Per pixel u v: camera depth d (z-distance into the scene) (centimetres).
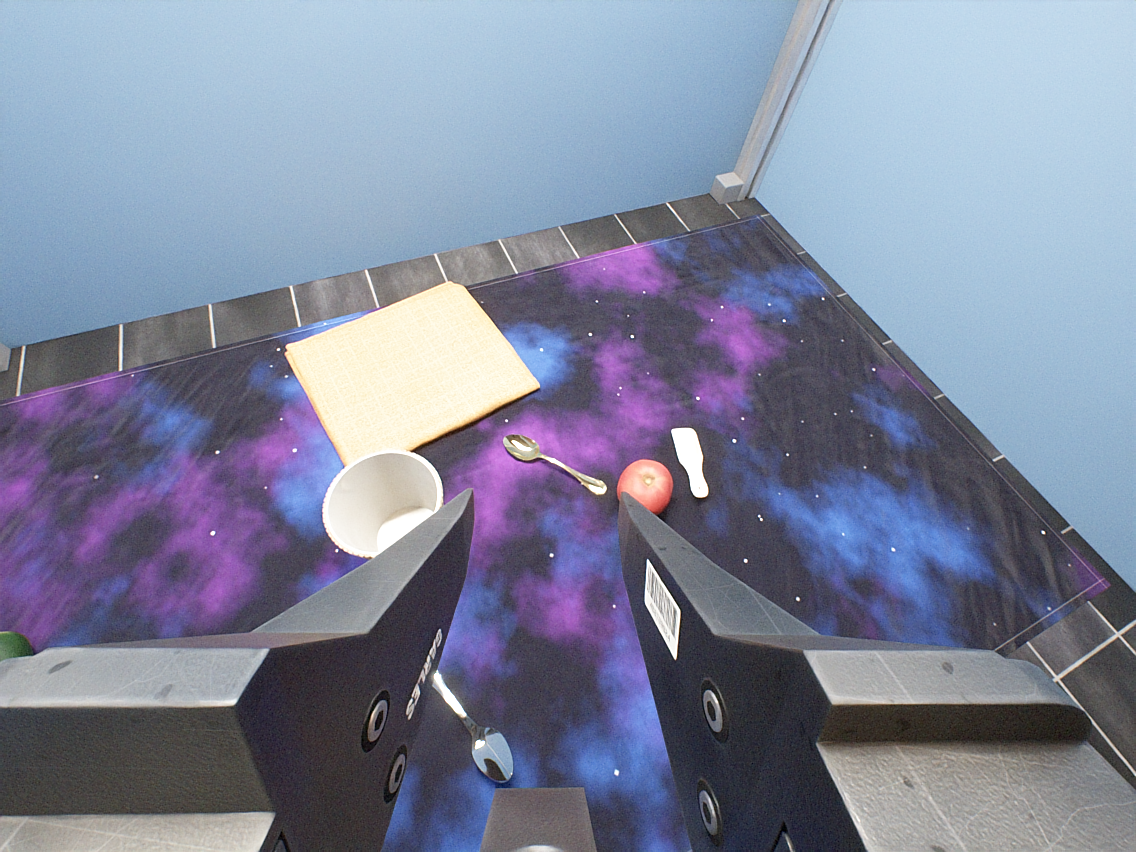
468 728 42.9
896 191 65.3
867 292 74.1
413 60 52.8
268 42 46.7
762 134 77.9
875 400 66.5
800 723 5.0
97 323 62.0
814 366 68.8
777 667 5.5
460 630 47.6
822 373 68.3
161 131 48.9
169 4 42.0
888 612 51.8
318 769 5.9
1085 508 57.1
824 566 53.8
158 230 56.1
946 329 65.1
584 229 80.5
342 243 66.9
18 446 53.7
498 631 47.8
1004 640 51.2
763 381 66.7
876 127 65.1
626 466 58.3
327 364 60.9
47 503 50.8
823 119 71.7
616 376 65.2
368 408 57.9
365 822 7.3
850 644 5.7
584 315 70.4
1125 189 45.9
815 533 55.8
